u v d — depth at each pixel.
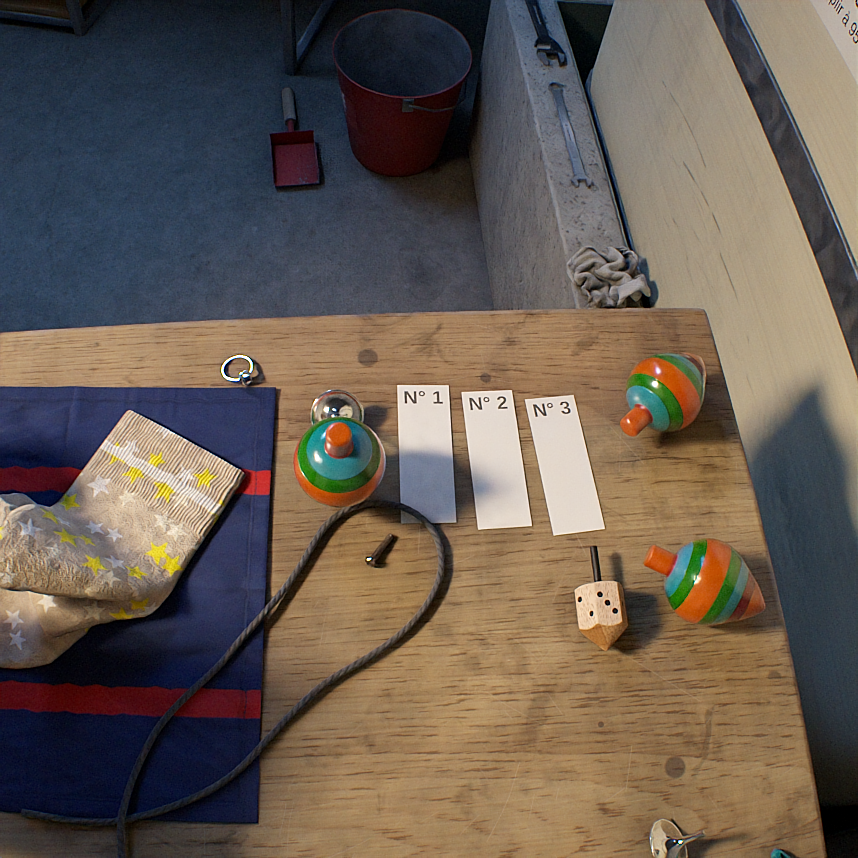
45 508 0.427
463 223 1.648
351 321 0.530
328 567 0.461
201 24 1.843
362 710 0.430
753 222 0.783
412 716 0.431
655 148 1.010
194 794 0.399
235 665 0.431
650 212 1.046
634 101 1.064
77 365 0.498
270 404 0.498
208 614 0.440
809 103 0.659
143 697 0.419
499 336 0.536
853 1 0.571
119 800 0.396
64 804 0.391
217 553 0.455
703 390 0.489
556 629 0.459
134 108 1.707
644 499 0.498
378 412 0.505
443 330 0.534
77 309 1.481
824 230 0.655
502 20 1.332
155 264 1.538
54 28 1.806
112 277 1.517
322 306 1.532
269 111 1.733
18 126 1.661
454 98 1.520
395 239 1.614
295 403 0.502
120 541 0.444
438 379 0.518
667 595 0.451
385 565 0.465
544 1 1.308
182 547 0.449
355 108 1.519
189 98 1.732
